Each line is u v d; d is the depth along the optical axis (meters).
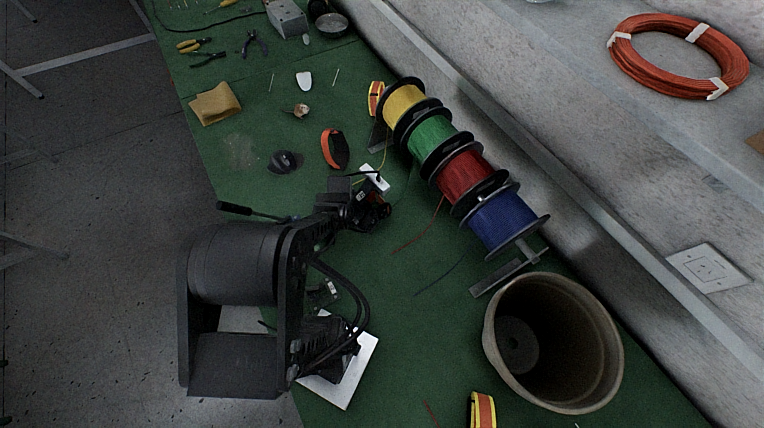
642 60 0.364
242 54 1.237
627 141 0.572
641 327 0.737
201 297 0.222
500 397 0.684
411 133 0.756
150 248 1.676
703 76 0.377
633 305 0.728
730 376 0.602
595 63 0.386
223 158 0.996
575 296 0.617
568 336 0.654
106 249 1.669
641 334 0.747
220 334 0.239
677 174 0.524
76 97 2.234
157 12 1.396
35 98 2.221
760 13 0.370
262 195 0.930
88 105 2.197
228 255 0.216
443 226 0.890
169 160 1.971
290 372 0.229
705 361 0.633
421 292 0.795
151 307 1.525
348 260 0.834
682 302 0.601
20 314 1.497
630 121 0.552
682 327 0.644
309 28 1.357
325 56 1.263
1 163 1.759
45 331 1.462
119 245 1.681
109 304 1.528
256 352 0.232
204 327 0.242
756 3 0.369
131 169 1.931
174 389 1.356
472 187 0.636
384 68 1.232
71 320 1.488
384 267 0.826
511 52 0.708
